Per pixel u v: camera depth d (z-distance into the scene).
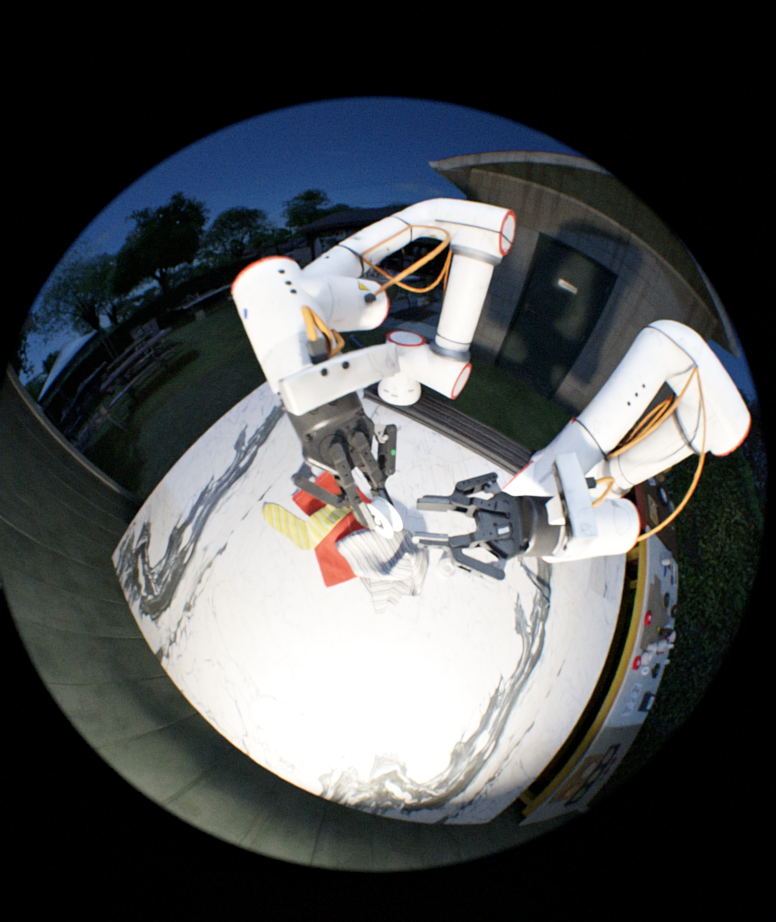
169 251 2.454
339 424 0.213
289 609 0.438
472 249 0.235
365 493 0.593
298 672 0.363
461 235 0.220
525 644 0.391
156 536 0.481
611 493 0.347
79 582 0.238
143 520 0.500
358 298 0.199
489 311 1.930
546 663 0.352
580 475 0.149
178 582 0.427
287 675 0.355
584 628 0.383
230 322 3.555
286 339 0.153
